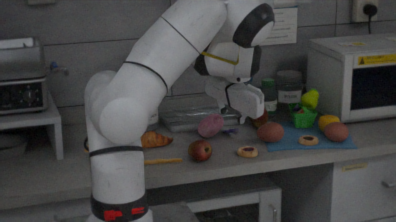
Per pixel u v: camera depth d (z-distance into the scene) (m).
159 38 1.303
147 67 1.289
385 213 2.042
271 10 1.398
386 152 1.944
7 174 1.741
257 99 1.899
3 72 1.754
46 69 1.858
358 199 1.992
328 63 2.103
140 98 1.264
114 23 2.083
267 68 2.303
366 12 2.306
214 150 1.898
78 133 2.040
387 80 2.303
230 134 2.021
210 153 1.806
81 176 1.726
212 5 1.308
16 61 1.757
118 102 1.240
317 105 2.201
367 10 2.295
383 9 2.388
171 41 1.299
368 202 2.008
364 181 1.980
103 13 2.063
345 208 1.986
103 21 2.070
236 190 1.927
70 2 2.020
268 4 1.484
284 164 1.840
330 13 2.322
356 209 2.000
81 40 2.064
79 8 2.034
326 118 2.005
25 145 1.871
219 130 2.060
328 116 2.028
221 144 1.944
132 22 2.101
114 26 2.085
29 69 1.774
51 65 1.857
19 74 1.769
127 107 1.240
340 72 2.039
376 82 2.338
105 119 1.239
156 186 1.730
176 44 1.301
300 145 1.925
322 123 2.003
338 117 2.080
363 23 2.377
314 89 2.077
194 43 1.312
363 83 2.164
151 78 1.292
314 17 2.306
